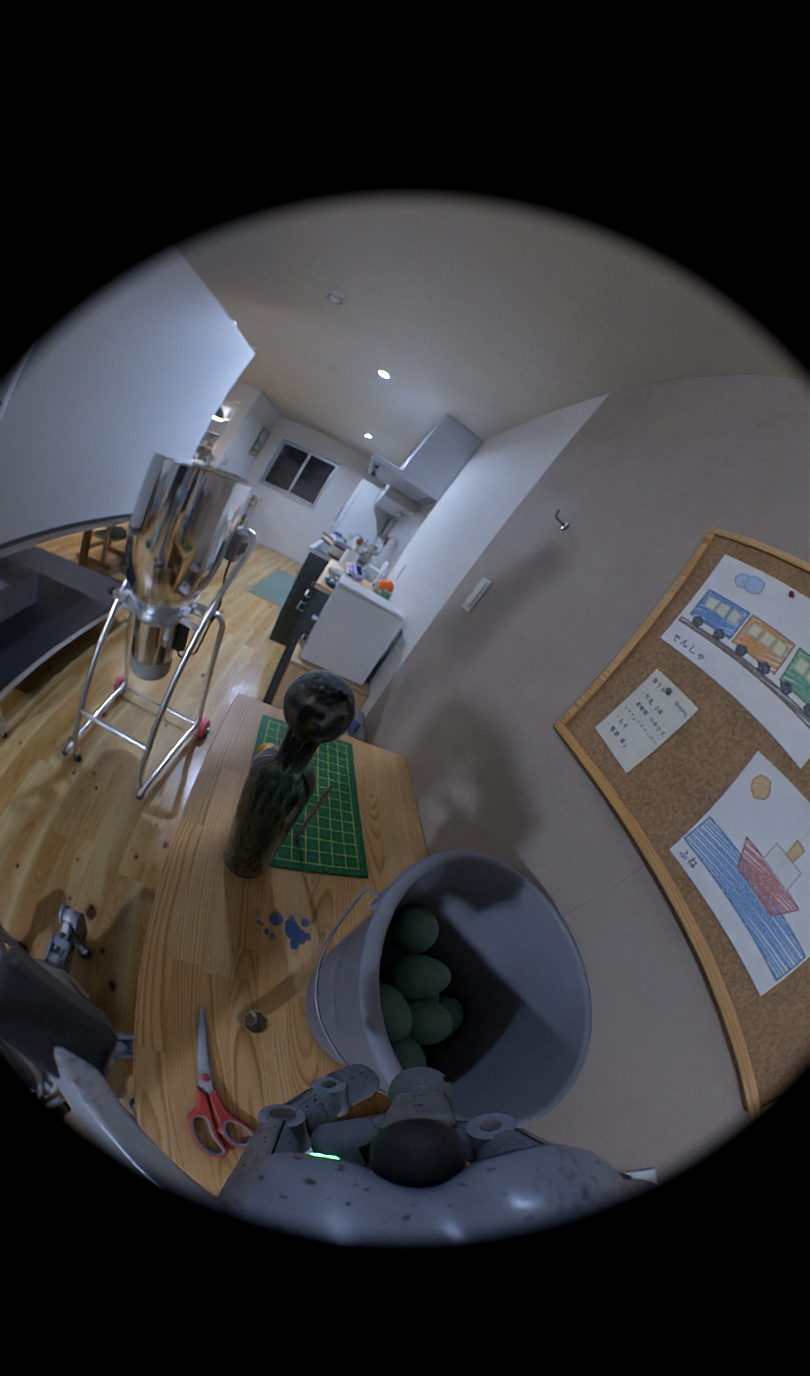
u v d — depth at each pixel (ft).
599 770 1.193
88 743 2.655
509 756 1.786
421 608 4.097
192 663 5.113
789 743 0.491
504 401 3.295
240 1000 0.753
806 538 0.380
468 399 3.775
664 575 1.161
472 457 5.463
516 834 1.514
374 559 10.705
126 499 2.427
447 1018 0.743
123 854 2.217
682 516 1.064
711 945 0.488
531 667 1.891
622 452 1.551
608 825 1.101
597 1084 0.451
